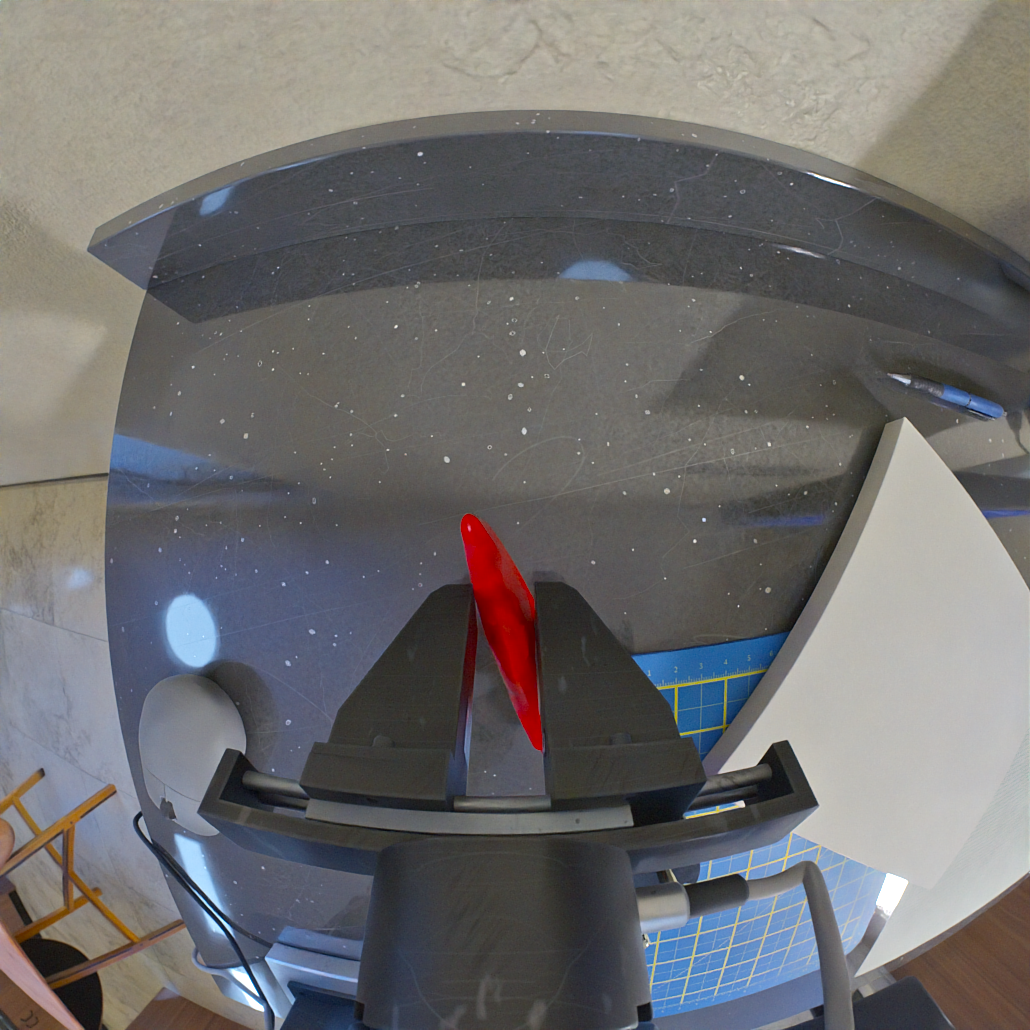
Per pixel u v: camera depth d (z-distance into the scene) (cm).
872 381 18.2
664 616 17.8
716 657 17.4
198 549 18.8
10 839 44.8
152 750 14.2
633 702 10.3
